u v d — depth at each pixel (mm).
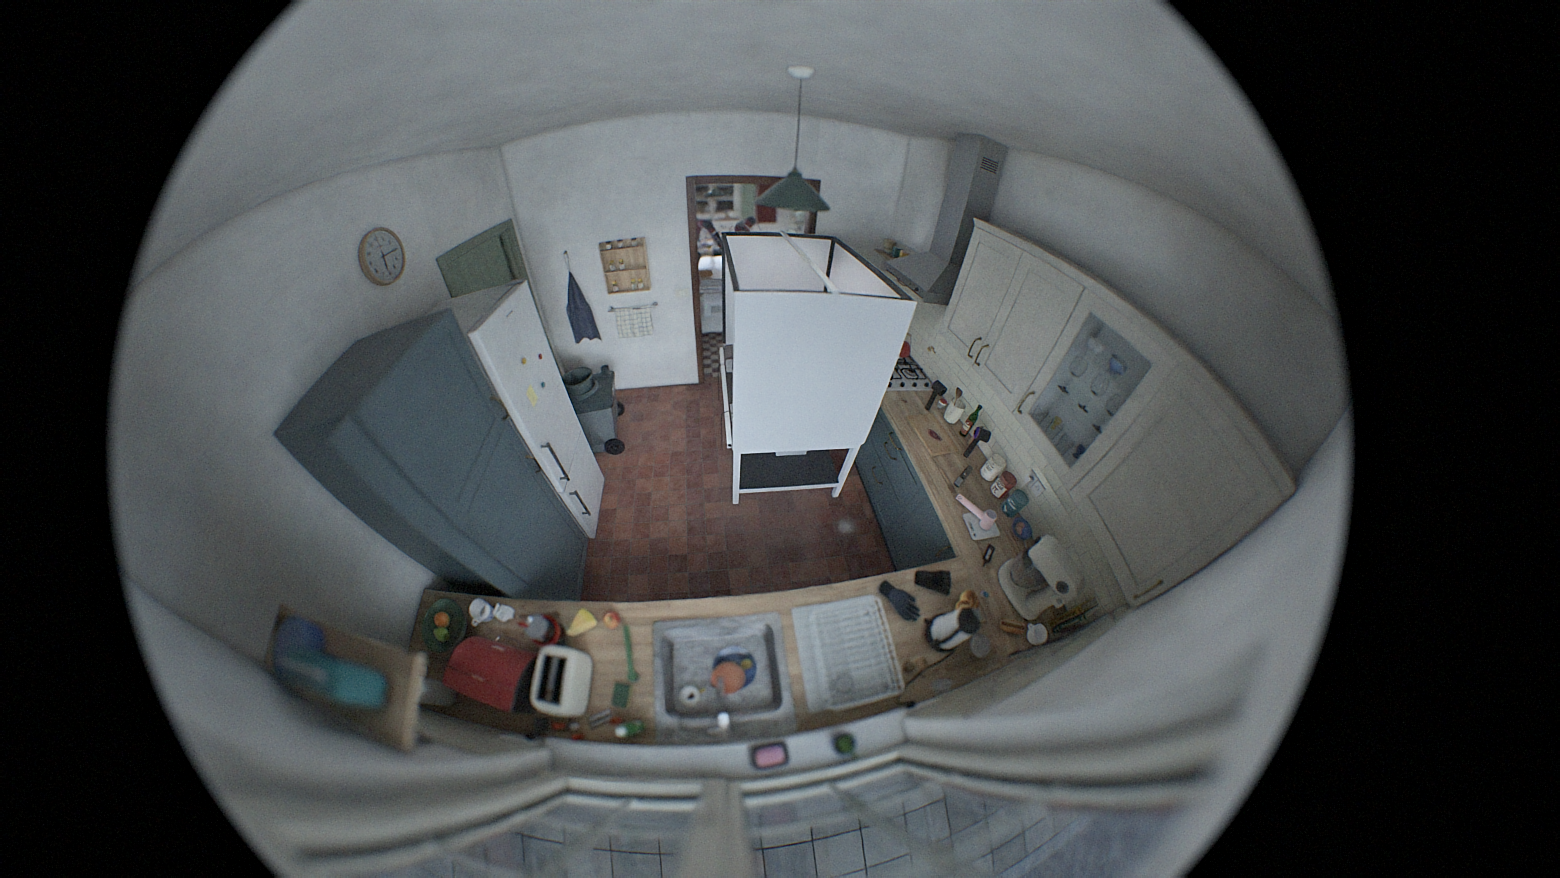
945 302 1770
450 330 952
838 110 1475
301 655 258
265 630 342
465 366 1069
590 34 412
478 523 1110
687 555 2426
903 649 1163
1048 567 1059
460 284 2310
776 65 760
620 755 773
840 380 1799
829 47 541
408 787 243
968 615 1036
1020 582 1195
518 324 1453
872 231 2612
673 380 3770
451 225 1423
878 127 1839
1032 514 1477
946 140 1548
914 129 1557
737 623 1275
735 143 2009
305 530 626
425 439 849
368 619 845
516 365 1453
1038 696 449
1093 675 360
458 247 1526
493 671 923
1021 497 1489
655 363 3569
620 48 538
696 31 480
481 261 2209
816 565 2365
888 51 483
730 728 938
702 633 1323
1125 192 571
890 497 2257
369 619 851
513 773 539
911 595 1302
